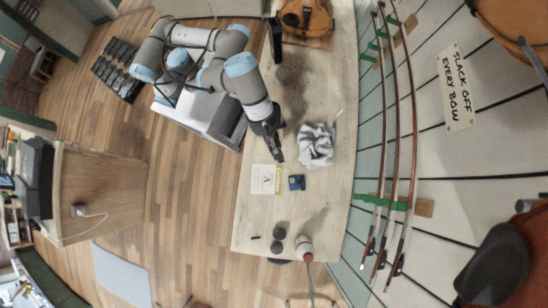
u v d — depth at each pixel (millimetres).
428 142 298
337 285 579
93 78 1616
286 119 664
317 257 610
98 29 1723
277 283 1394
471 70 178
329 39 685
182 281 1381
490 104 149
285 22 616
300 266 1412
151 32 370
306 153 595
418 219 291
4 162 532
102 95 1585
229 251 1424
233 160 1508
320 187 638
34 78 1345
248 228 622
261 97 382
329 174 643
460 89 208
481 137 169
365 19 628
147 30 1675
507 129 119
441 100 261
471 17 146
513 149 109
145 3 1744
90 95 1588
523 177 89
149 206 1458
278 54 613
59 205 561
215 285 1384
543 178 55
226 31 394
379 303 317
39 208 424
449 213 216
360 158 632
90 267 1348
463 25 171
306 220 625
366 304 367
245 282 1392
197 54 815
